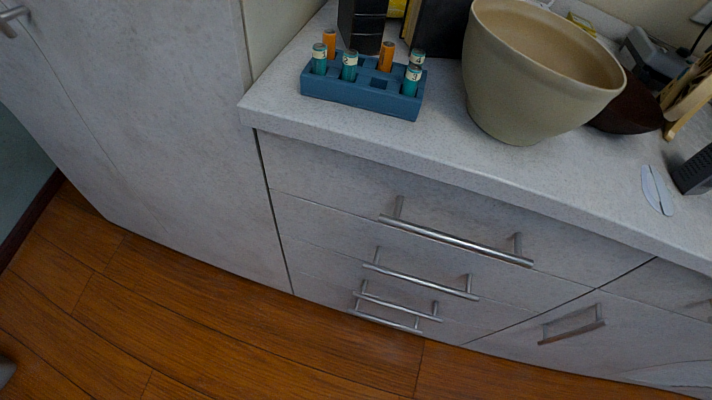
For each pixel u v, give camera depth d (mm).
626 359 666
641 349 584
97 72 352
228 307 1012
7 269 944
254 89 318
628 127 295
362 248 545
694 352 520
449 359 985
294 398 885
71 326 889
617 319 491
